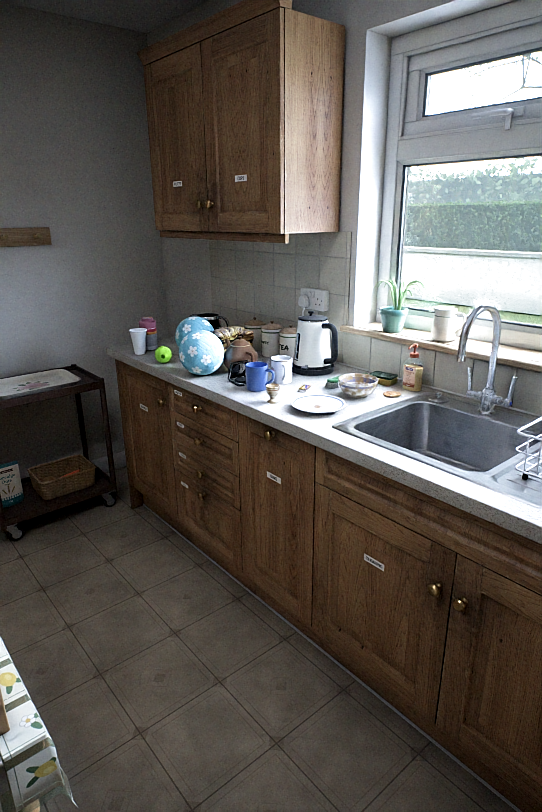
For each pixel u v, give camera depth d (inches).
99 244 118.22
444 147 74.30
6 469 106.55
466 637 53.62
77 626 82.91
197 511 92.73
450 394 74.94
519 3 63.31
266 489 75.05
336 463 63.12
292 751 63.32
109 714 68.23
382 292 87.88
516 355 68.43
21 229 106.86
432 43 72.36
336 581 67.81
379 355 84.07
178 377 84.07
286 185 75.80
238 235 86.19
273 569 78.24
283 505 72.77
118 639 80.30
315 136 76.94
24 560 98.94
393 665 63.24
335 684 72.28
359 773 60.77
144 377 96.99
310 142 76.63
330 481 64.20
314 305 90.85
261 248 100.00
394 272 86.14
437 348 74.52
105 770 61.35
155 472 102.60
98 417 128.38
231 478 81.55
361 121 77.45
